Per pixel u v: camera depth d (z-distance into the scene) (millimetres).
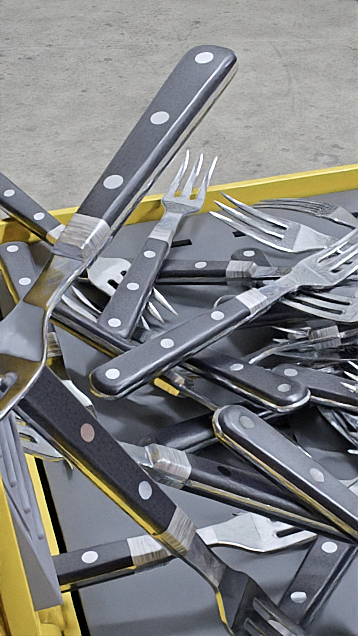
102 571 546
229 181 1183
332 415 680
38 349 409
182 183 1182
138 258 764
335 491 522
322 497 517
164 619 571
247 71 1383
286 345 695
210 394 702
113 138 1260
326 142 1242
